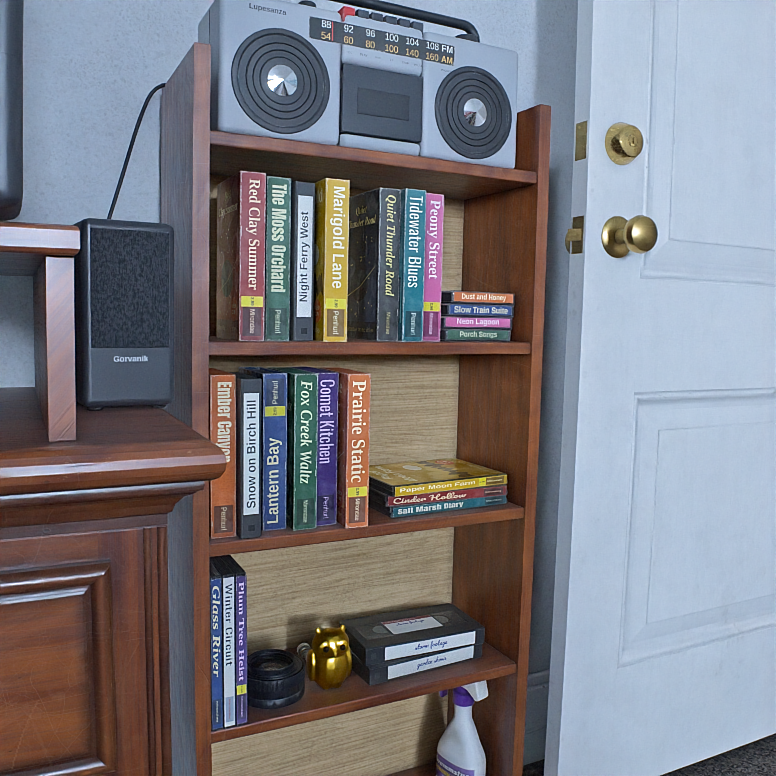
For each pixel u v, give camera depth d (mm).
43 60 906
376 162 895
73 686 526
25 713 513
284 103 856
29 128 907
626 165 1128
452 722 1121
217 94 831
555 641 1189
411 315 949
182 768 939
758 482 1334
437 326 986
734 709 1365
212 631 858
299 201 873
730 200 1237
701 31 1176
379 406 1130
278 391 894
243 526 868
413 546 1180
